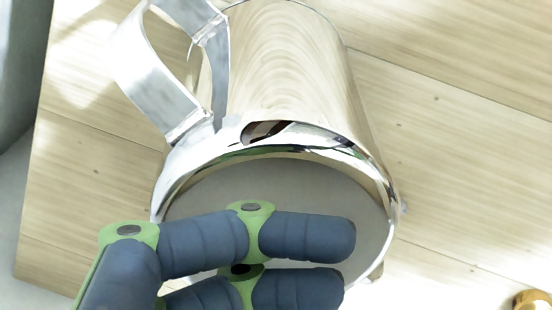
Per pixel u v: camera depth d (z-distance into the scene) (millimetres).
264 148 224
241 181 232
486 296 432
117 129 412
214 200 238
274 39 280
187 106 239
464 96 365
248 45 278
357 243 253
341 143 228
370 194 237
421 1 342
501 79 356
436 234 414
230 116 233
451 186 395
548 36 341
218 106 243
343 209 242
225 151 225
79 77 398
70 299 494
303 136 224
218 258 177
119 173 429
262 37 282
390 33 354
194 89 270
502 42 346
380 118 380
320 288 176
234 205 189
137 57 235
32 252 478
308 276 179
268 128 224
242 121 228
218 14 309
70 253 472
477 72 357
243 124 227
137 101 241
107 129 414
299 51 274
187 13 309
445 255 421
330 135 227
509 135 372
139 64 235
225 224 178
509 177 385
